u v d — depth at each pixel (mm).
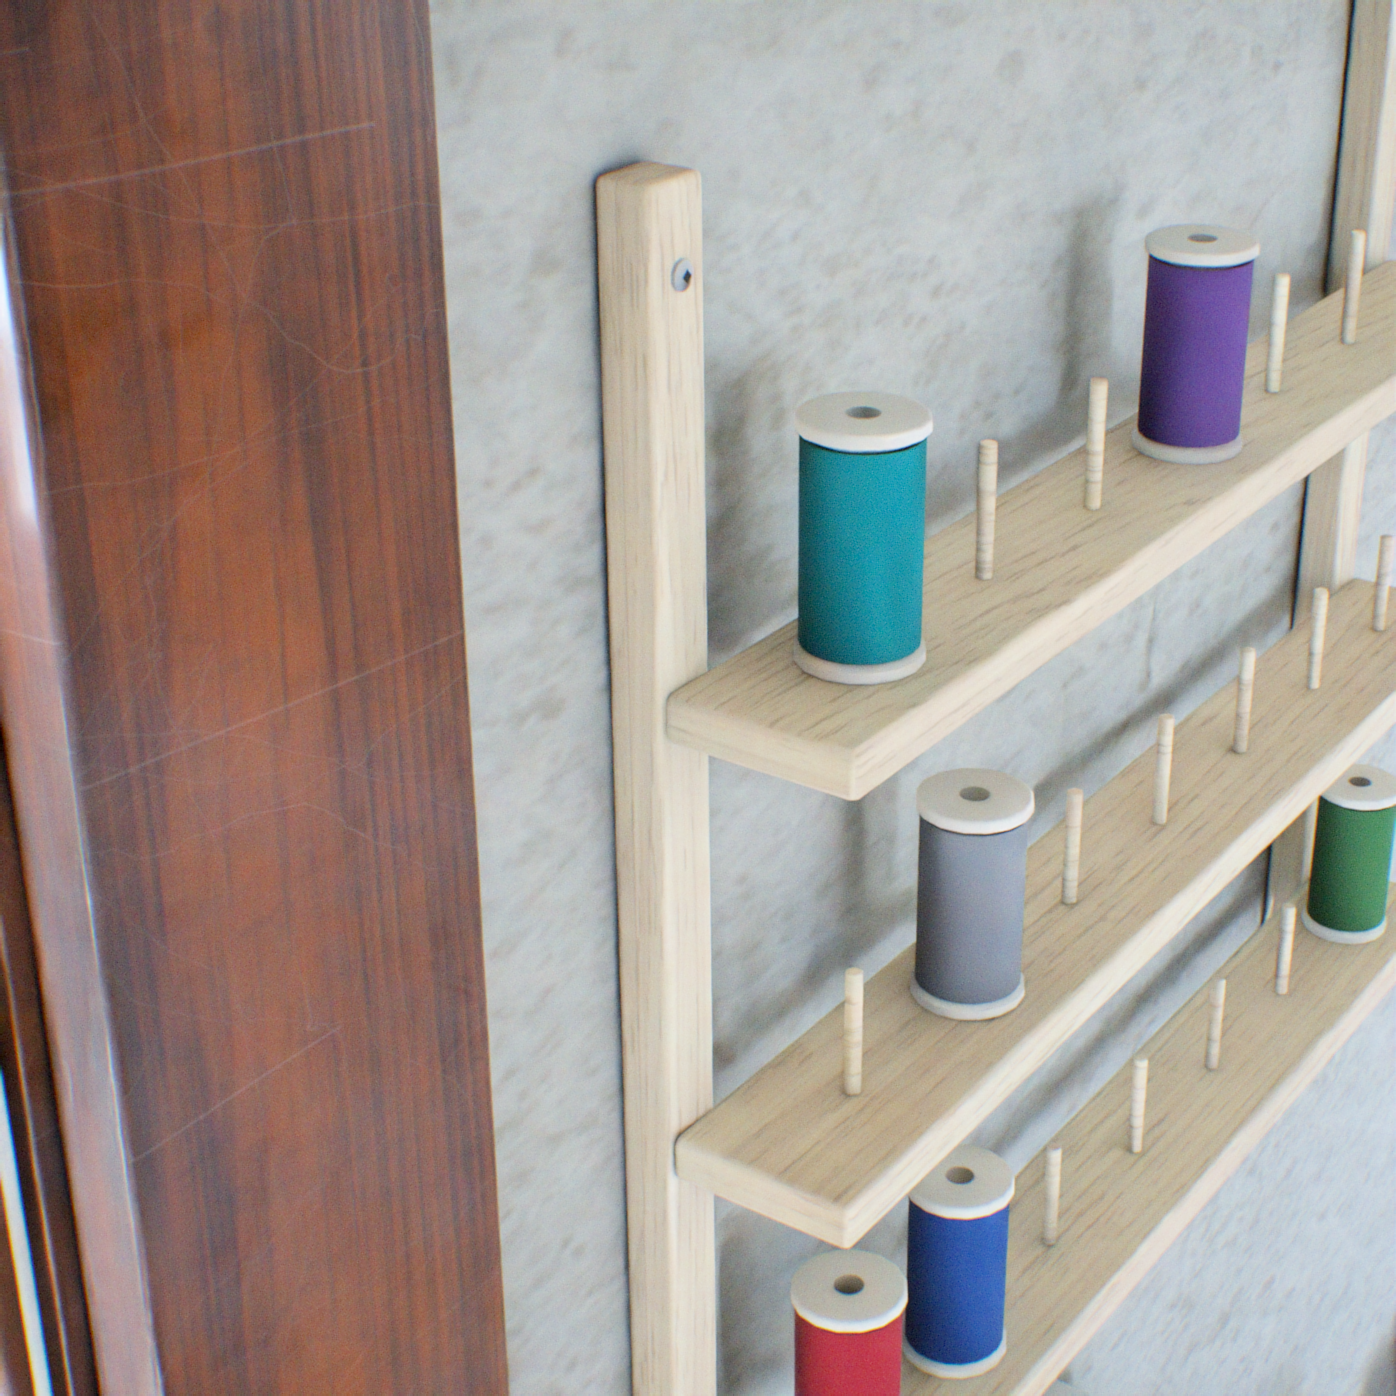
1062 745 773
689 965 589
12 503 392
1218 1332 1050
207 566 421
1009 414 690
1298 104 803
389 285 441
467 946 509
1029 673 588
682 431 533
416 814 485
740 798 621
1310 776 772
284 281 420
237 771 440
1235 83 759
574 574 540
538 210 500
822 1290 643
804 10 560
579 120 504
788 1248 703
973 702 566
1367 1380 1276
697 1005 597
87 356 388
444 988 506
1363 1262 1214
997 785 640
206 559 421
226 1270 471
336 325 433
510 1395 600
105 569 402
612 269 516
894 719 541
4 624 405
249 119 404
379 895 481
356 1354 512
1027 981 665
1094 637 773
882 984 663
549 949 568
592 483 538
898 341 630
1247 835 739
